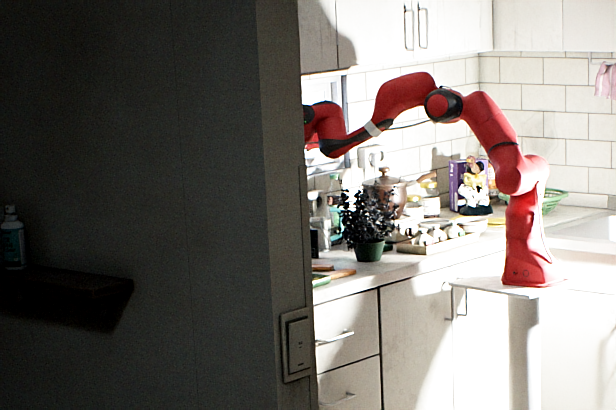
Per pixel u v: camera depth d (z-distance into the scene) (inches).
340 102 224.62
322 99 223.91
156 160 109.52
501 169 193.64
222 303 108.66
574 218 230.19
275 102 102.91
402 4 210.50
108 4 108.90
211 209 107.17
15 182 120.14
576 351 220.23
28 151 118.26
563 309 219.96
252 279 106.23
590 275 215.77
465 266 213.00
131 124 110.29
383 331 201.81
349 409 199.03
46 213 118.63
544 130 240.92
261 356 107.43
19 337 124.44
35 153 117.79
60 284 113.43
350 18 203.15
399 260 205.58
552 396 224.71
